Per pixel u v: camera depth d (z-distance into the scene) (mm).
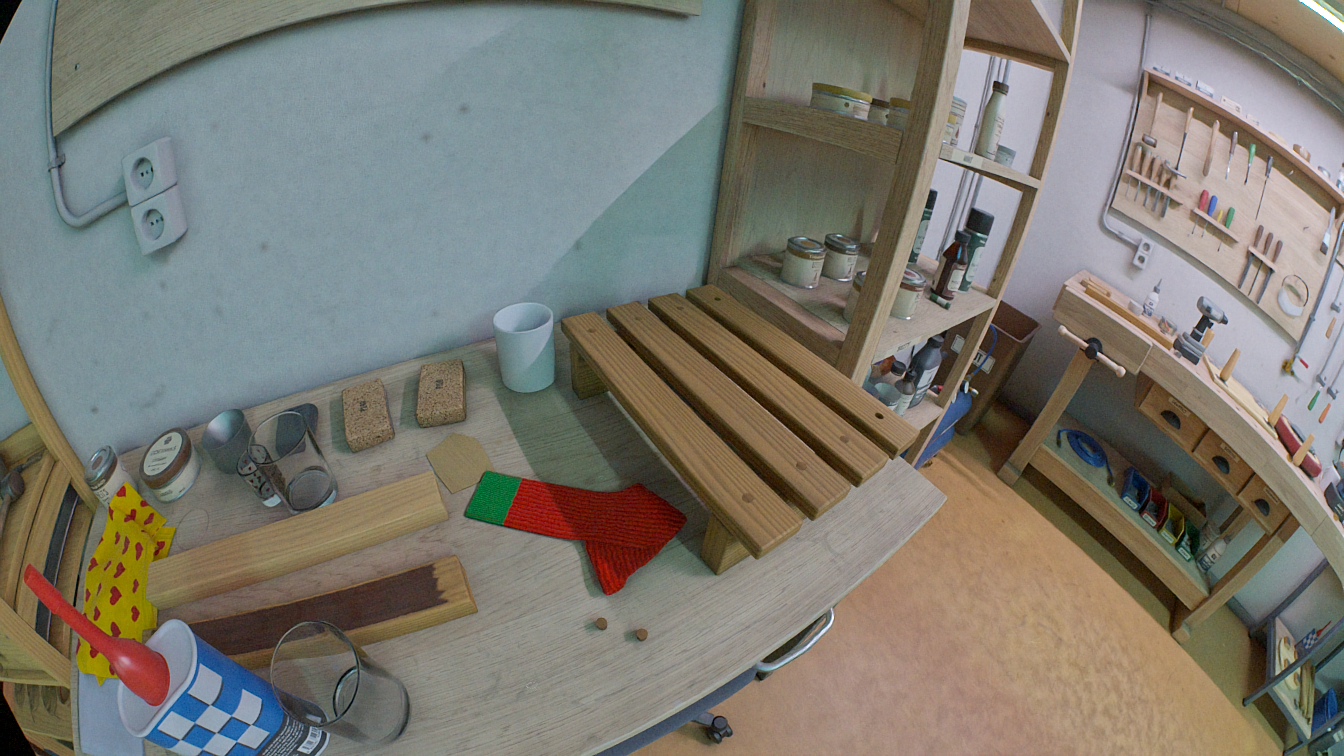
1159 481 1293
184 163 241
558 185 596
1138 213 1186
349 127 378
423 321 582
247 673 135
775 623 348
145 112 160
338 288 474
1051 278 1682
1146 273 1242
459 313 612
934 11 343
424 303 569
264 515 322
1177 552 930
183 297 311
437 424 486
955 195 1288
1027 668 898
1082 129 1300
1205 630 769
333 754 170
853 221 1028
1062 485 1386
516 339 512
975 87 1030
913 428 445
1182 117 829
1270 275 643
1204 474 1061
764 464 390
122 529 187
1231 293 866
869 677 941
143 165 183
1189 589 820
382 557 335
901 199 477
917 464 1463
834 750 774
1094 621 986
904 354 1724
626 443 513
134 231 216
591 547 385
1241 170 655
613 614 341
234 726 99
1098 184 1331
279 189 355
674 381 483
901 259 524
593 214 656
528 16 425
